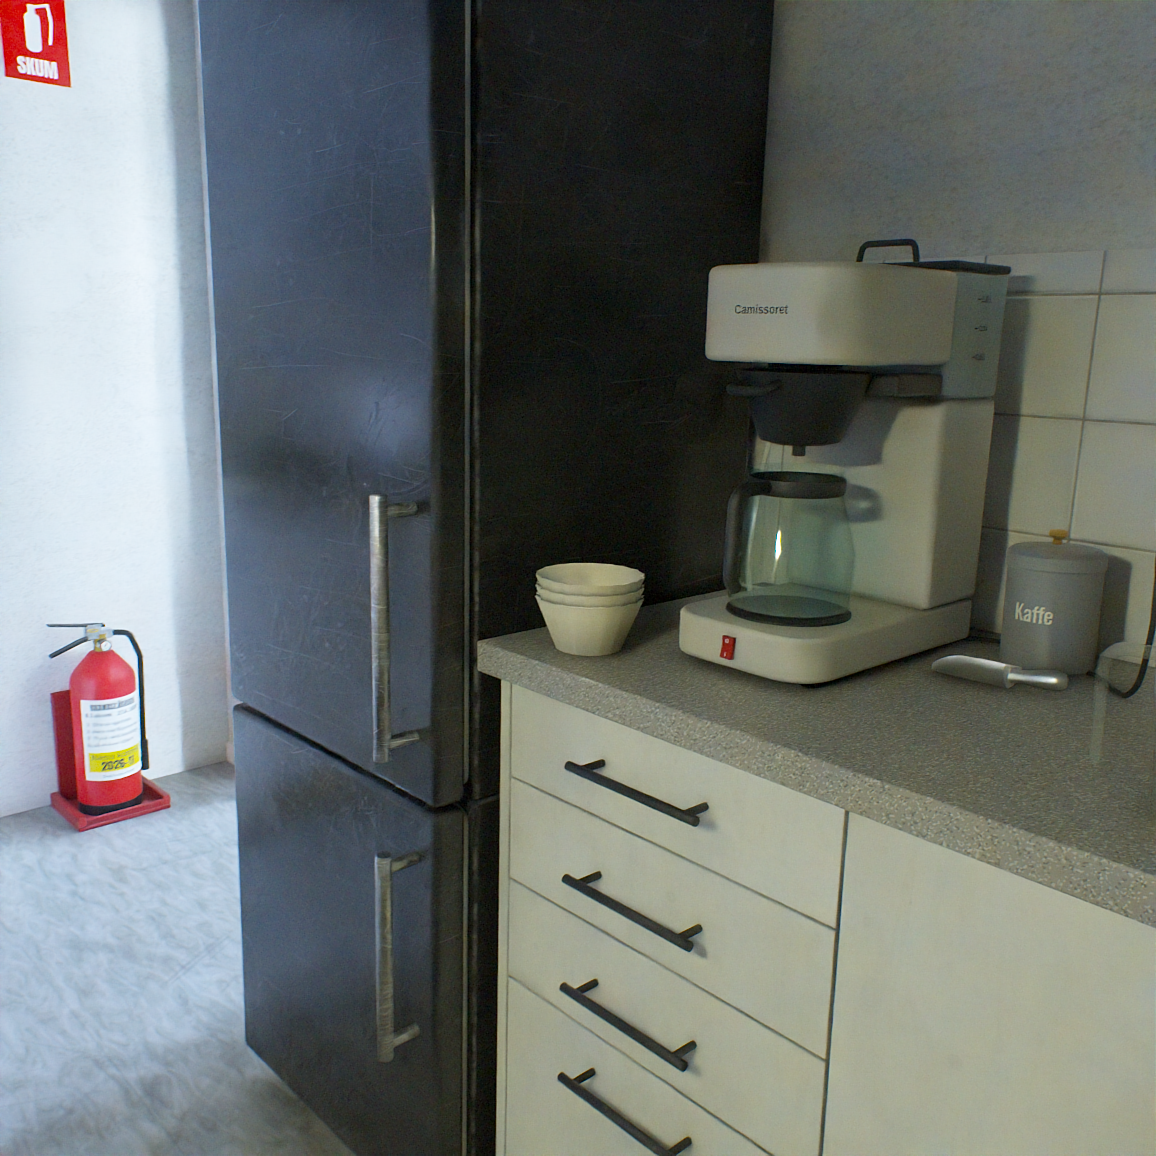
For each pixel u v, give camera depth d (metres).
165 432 3.083
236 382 1.683
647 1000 1.307
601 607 1.307
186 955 2.335
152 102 2.912
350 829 1.601
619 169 1.452
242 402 1.677
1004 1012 0.967
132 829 2.909
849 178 1.580
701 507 1.682
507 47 1.302
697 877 1.220
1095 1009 0.907
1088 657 1.307
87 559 3.000
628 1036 1.275
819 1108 1.135
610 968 1.349
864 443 1.370
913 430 1.319
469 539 1.408
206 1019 2.122
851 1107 1.104
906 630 1.317
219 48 1.585
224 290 1.672
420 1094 1.549
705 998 1.235
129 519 3.057
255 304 1.608
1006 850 0.901
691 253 1.571
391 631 1.453
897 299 1.182
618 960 1.336
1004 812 0.922
